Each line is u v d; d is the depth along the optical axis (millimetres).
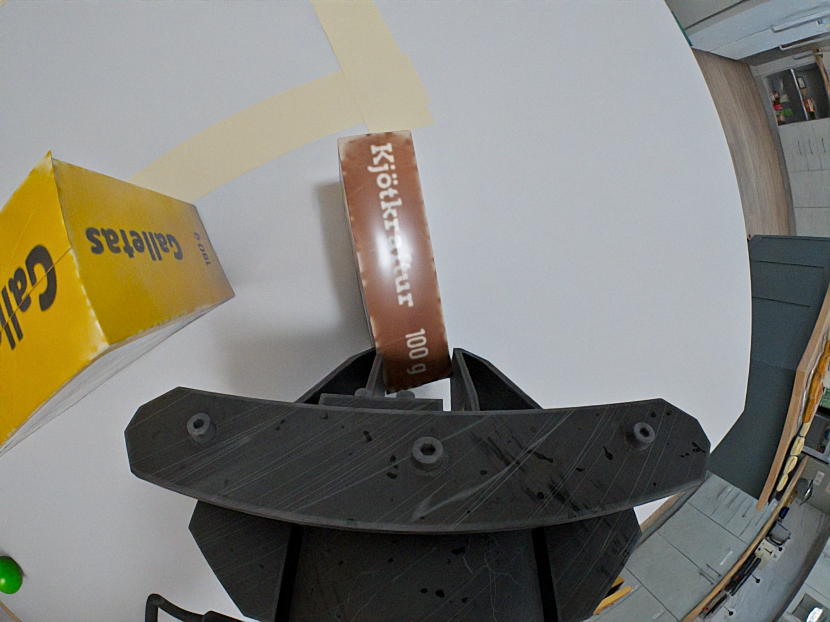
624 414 50
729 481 895
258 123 142
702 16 824
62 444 130
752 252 1321
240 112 138
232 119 138
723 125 1444
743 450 812
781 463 599
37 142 97
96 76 104
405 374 114
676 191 214
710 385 270
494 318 188
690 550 1396
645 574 1455
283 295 160
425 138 164
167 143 130
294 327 163
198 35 120
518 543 51
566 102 179
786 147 1605
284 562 52
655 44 192
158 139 128
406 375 115
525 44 167
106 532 144
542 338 198
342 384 105
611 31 179
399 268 108
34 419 54
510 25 162
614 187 197
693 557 1329
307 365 168
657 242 214
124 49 106
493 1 156
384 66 151
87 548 138
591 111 184
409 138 103
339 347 170
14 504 108
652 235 212
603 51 180
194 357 152
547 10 165
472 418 51
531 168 180
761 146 1649
